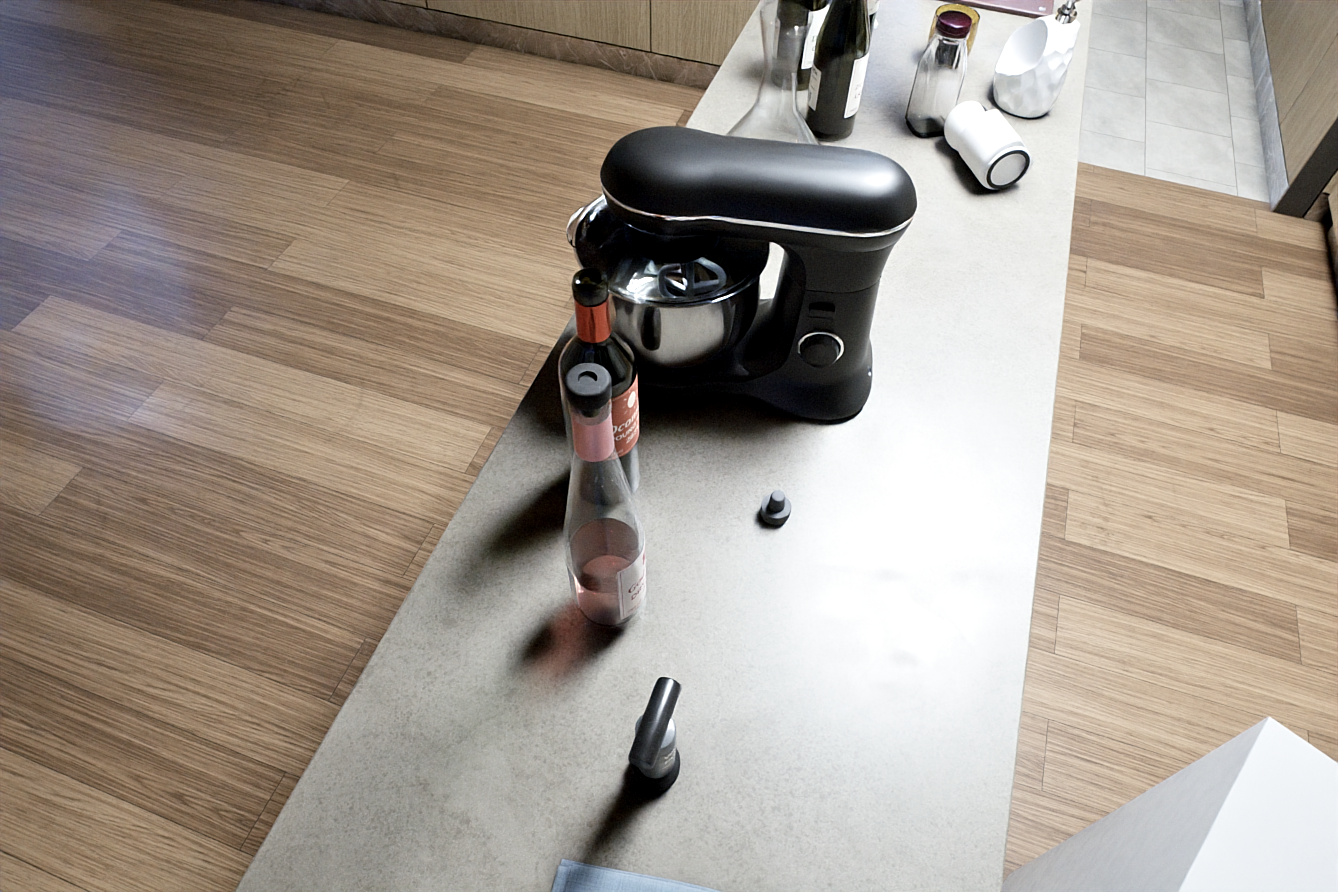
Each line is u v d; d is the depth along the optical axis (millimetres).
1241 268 2602
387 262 2530
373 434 2150
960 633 869
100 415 2166
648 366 985
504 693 822
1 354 2282
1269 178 2856
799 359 985
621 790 770
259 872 722
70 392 2209
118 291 2435
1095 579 1948
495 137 2916
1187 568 1969
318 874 722
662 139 863
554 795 766
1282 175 2758
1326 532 2036
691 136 868
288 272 2496
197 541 1955
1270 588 1942
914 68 1514
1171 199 2799
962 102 1453
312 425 2163
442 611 871
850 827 755
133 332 2341
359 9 3335
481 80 3127
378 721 802
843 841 748
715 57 3008
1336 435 2216
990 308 1153
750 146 859
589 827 751
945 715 818
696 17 2919
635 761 661
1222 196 2816
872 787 776
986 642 864
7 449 2096
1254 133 3043
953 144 1339
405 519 2004
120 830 1581
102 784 1630
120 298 2419
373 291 2456
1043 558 1978
